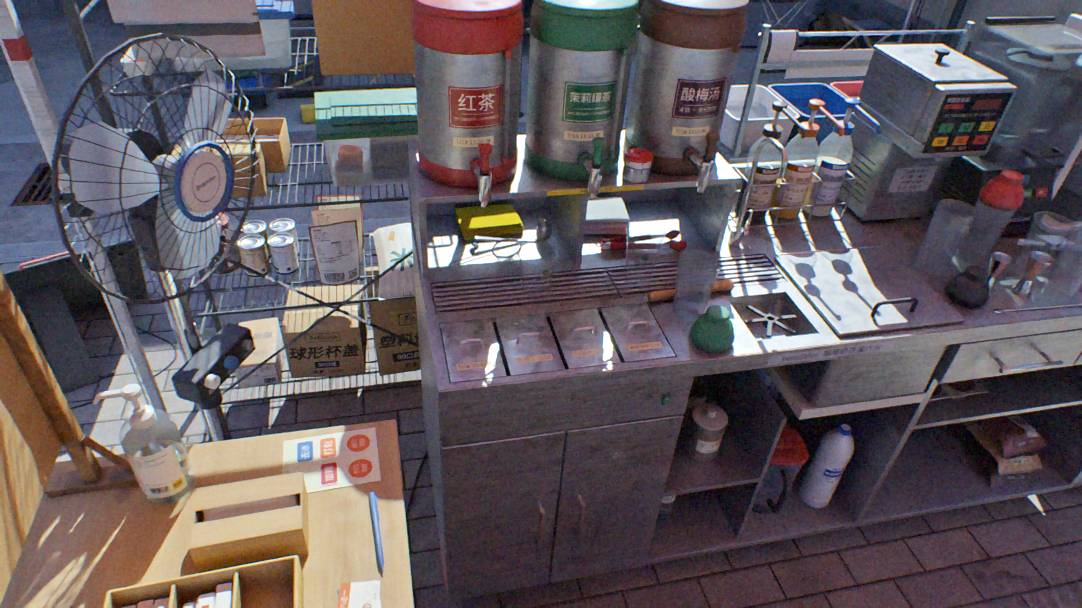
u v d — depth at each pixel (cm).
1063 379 198.9
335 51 174.6
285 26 536.6
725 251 175.3
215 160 115.3
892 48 177.1
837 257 173.9
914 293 163.6
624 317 152.5
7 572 85.7
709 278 166.0
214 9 138.7
